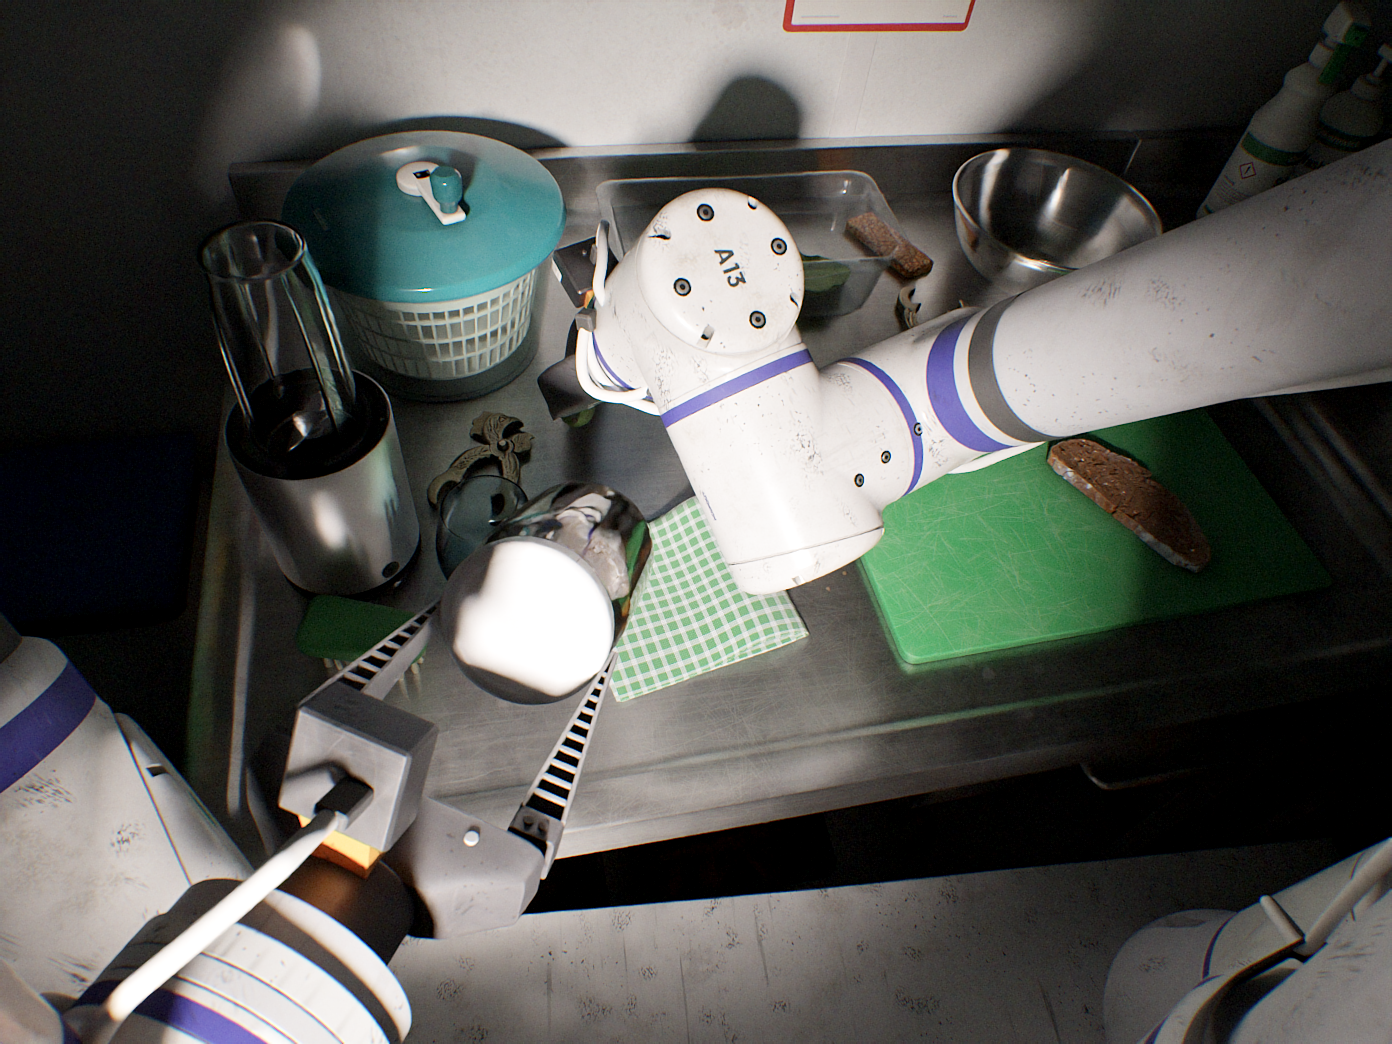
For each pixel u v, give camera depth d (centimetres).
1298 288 35.6
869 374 57.4
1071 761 79.0
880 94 113.4
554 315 103.4
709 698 76.3
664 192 115.3
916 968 73.5
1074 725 76.4
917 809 134.7
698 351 52.3
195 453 129.9
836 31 104.8
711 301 51.6
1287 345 37.2
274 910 29.7
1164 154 125.7
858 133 117.1
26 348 117.4
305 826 27.7
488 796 69.2
